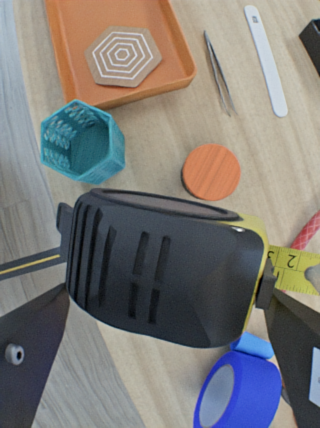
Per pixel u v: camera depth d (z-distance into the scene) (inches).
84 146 13.88
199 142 14.01
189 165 11.94
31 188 49.29
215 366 13.97
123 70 13.57
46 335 3.88
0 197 49.28
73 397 50.41
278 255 5.34
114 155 10.76
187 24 13.83
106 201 4.00
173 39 13.60
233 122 13.99
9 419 2.74
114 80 13.58
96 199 4.10
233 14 13.82
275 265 5.37
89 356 50.16
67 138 13.27
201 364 14.31
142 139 13.99
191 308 3.51
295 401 3.37
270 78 13.78
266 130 14.01
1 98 48.78
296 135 14.02
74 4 13.63
